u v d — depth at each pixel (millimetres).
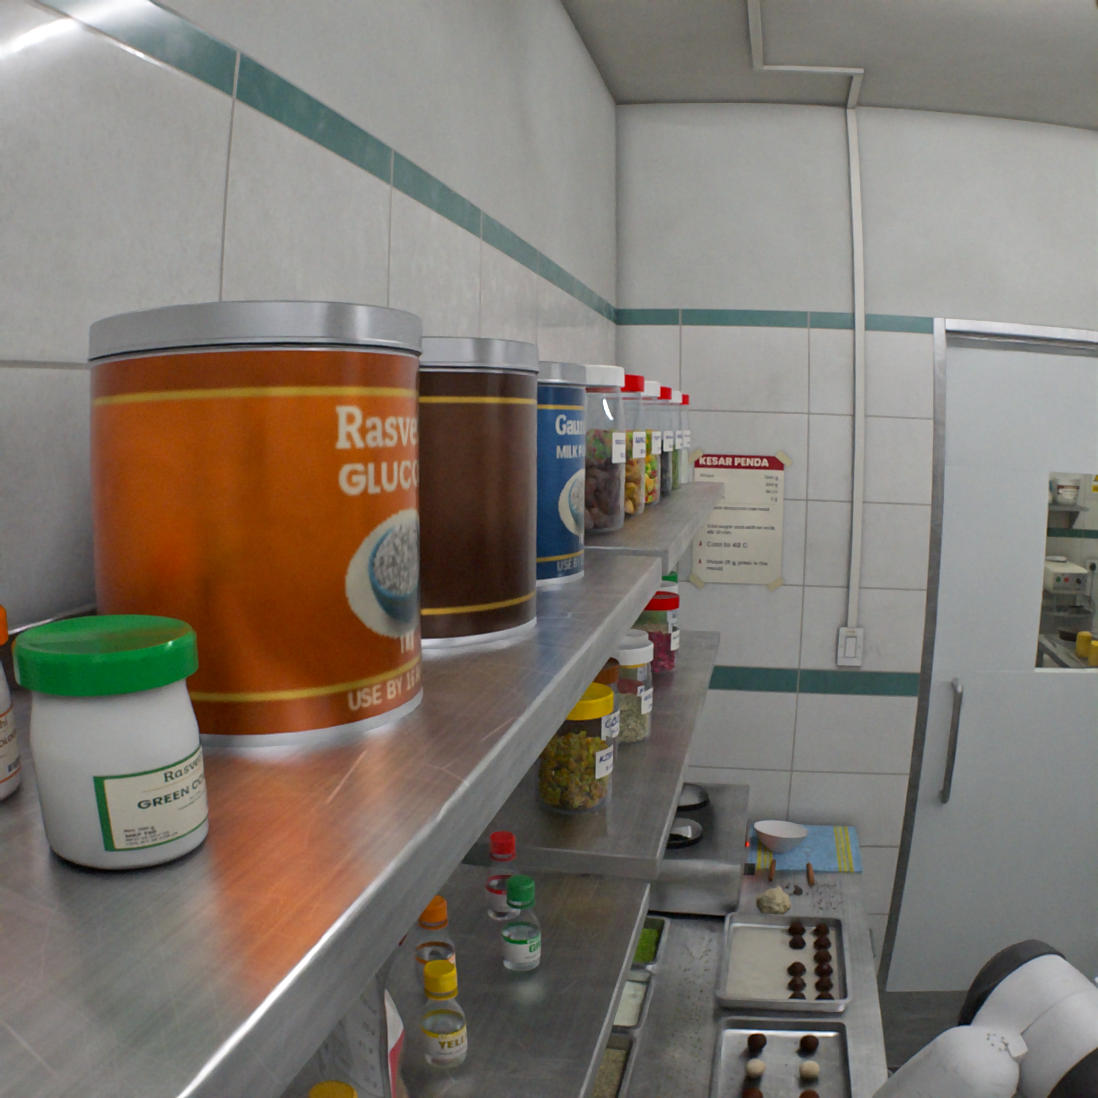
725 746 2283
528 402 554
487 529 532
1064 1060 600
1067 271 1950
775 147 2064
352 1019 487
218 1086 159
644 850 1027
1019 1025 657
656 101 2091
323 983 210
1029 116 1877
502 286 1263
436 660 498
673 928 1768
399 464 387
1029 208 1949
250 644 347
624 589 720
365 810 297
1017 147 1931
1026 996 674
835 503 2152
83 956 191
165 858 244
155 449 336
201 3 515
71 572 466
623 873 1017
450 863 307
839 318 2092
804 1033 1373
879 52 1650
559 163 1563
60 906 213
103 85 440
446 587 523
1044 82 1644
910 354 2067
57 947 193
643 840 1054
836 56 1704
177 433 334
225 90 566
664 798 1180
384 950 249
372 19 779
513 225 1300
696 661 1891
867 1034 1360
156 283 524
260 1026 179
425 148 947
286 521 347
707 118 2087
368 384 364
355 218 797
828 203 2058
